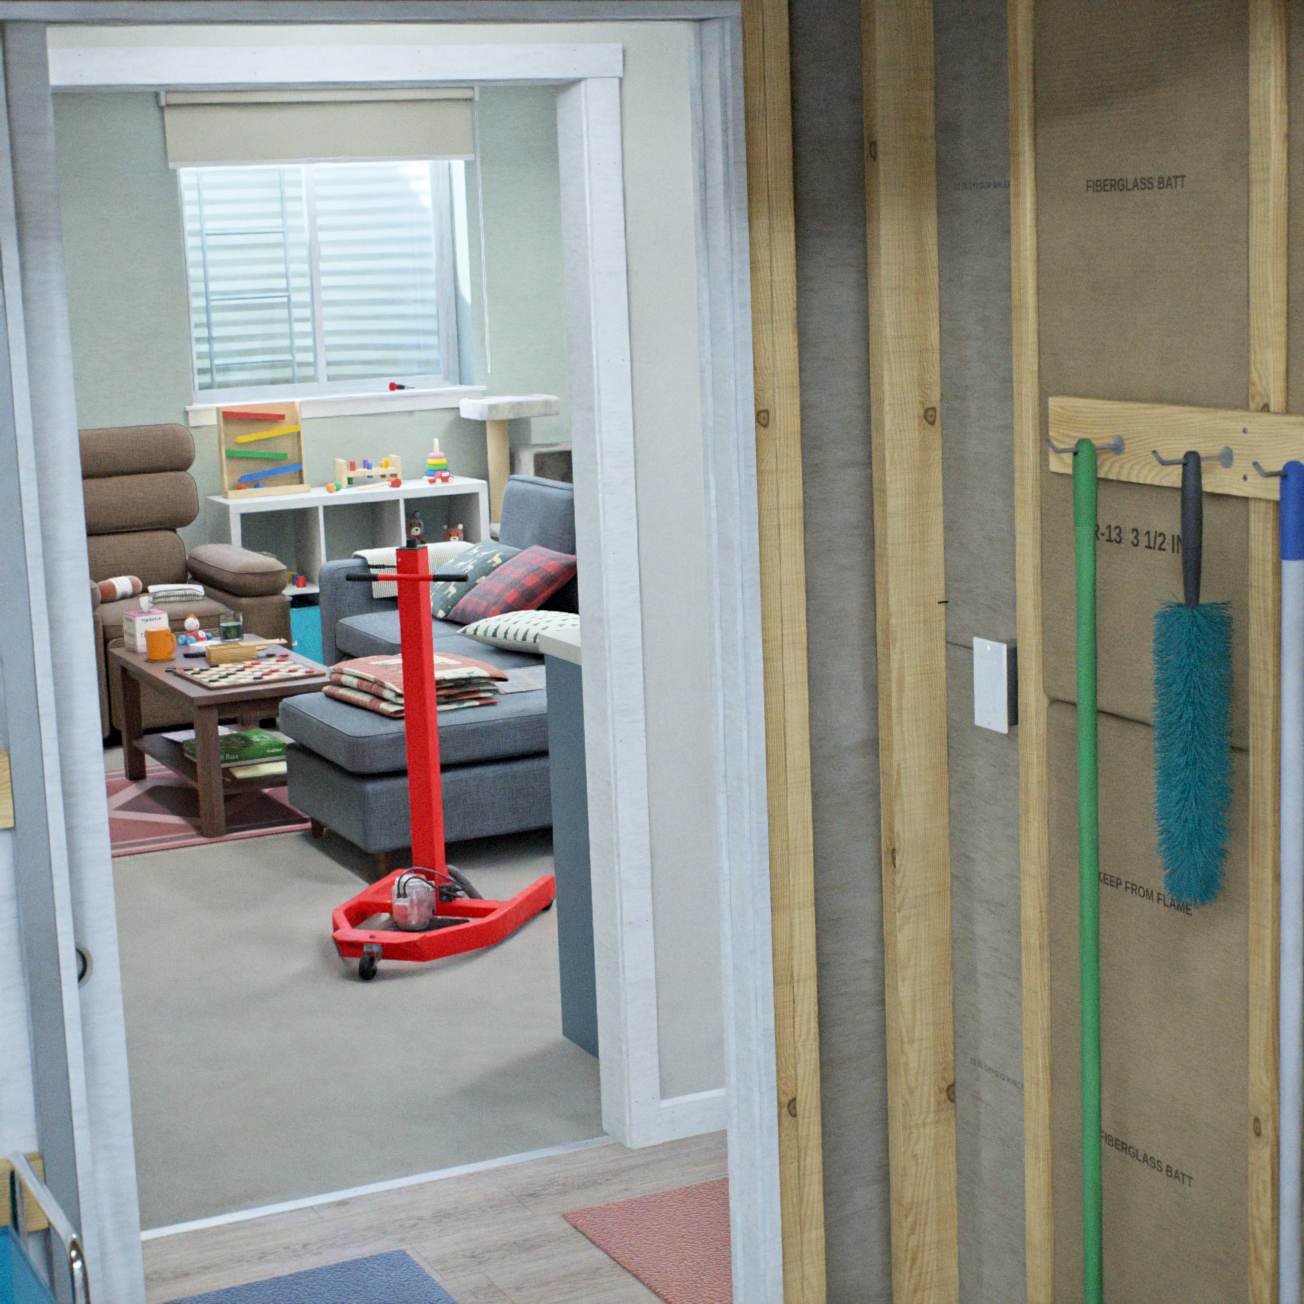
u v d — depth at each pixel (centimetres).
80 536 299.8
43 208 292.8
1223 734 270.9
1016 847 336.2
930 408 340.3
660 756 487.0
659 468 478.5
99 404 1002.6
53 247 293.9
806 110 340.4
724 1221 455.8
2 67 284.8
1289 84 259.8
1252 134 263.7
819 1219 355.2
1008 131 319.7
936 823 349.9
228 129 1007.8
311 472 1044.1
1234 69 266.1
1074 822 309.3
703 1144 495.9
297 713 735.1
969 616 340.5
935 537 343.5
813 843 356.7
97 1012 308.7
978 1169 354.2
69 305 992.2
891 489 339.4
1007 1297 350.8
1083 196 292.8
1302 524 253.3
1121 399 290.4
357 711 719.1
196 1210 472.7
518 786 712.9
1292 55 258.7
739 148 325.6
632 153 467.2
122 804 811.0
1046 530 307.1
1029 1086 323.1
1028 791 315.8
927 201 335.7
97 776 304.7
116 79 423.2
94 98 985.4
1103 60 286.5
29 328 294.0
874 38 329.5
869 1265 370.7
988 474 332.5
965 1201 358.4
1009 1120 345.3
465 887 642.9
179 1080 545.8
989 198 325.2
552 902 670.5
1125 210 285.8
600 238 465.2
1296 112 259.0
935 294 338.2
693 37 329.7
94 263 994.1
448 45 447.3
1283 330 265.0
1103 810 303.4
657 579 481.5
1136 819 297.5
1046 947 318.4
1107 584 296.8
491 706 717.9
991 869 342.5
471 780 706.5
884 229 333.5
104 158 990.2
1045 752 314.2
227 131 1007.7
